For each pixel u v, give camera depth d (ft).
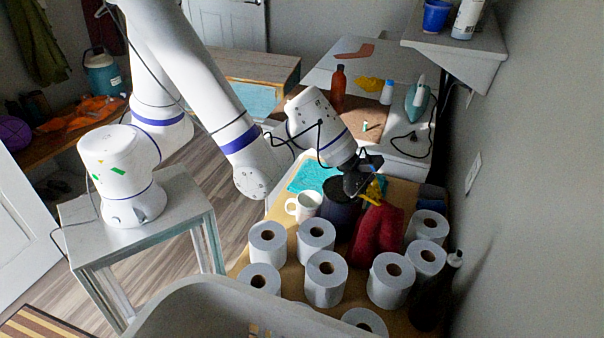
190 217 3.547
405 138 4.381
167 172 4.109
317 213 3.313
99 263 3.160
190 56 2.105
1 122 6.088
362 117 4.745
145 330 1.795
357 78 5.810
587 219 1.282
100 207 3.612
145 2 1.967
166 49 2.067
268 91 7.302
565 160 1.555
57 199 7.349
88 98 7.804
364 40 7.486
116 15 8.098
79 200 3.682
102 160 2.907
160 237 3.442
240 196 7.905
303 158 4.354
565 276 1.322
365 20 9.730
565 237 1.391
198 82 2.151
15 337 5.249
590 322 1.125
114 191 3.144
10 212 5.303
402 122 4.704
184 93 2.216
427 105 5.089
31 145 6.694
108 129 3.156
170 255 6.537
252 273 2.616
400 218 2.866
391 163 4.126
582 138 1.466
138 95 3.087
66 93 7.902
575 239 1.321
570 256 1.324
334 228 3.011
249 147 2.347
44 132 7.025
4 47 6.533
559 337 1.262
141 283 6.048
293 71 7.734
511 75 2.772
